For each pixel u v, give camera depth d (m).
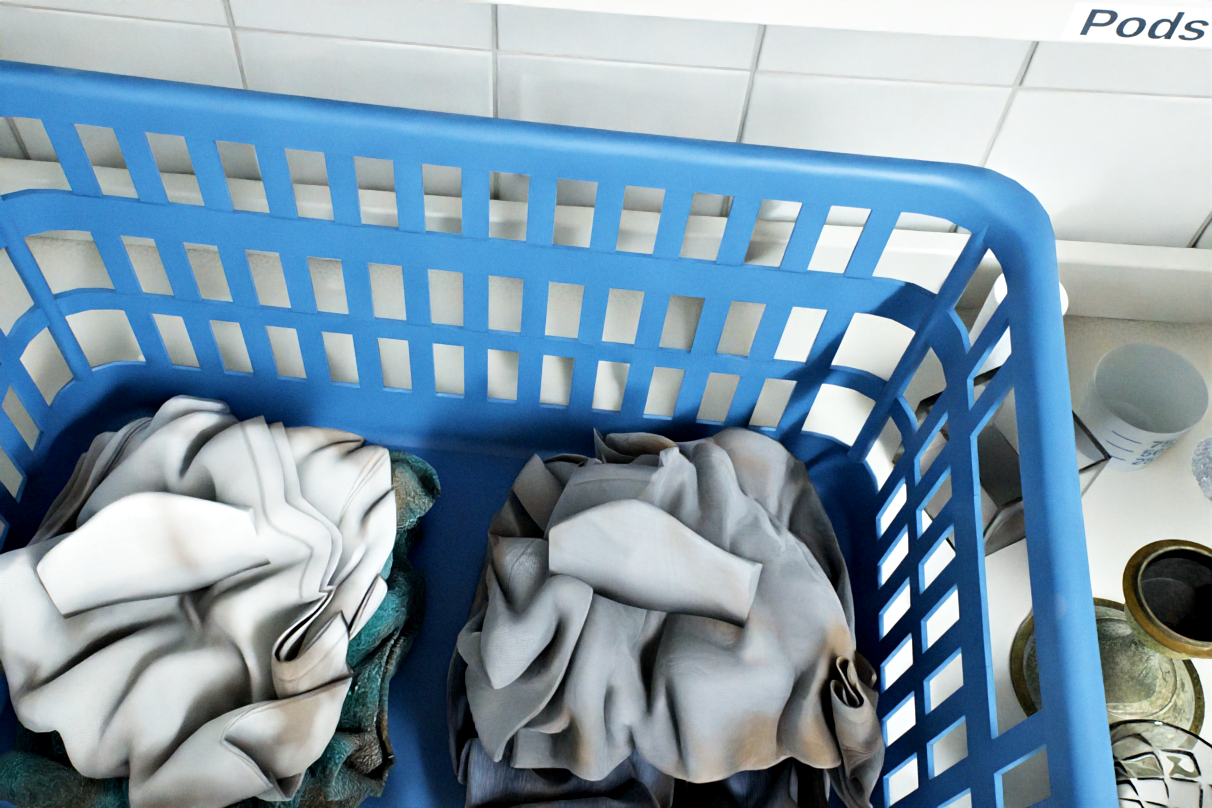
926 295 0.759
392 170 0.952
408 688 0.820
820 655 0.681
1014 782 0.814
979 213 0.708
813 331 0.971
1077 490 0.618
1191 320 0.984
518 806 0.724
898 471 0.815
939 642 0.710
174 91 0.709
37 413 0.835
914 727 0.726
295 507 0.709
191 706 0.686
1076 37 0.499
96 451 0.799
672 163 0.709
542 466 0.773
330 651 0.682
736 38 0.838
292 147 0.724
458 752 0.748
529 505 0.767
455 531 0.873
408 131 0.709
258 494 0.710
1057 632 0.585
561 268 0.775
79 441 0.886
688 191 0.724
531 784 0.729
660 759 0.686
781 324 0.796
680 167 0.711
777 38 0.836
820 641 0.685
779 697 0.682
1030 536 0.624
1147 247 0.945
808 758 0.677
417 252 0.775
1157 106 0.869
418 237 0.766
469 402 0.873
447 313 0.964
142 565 0.692
